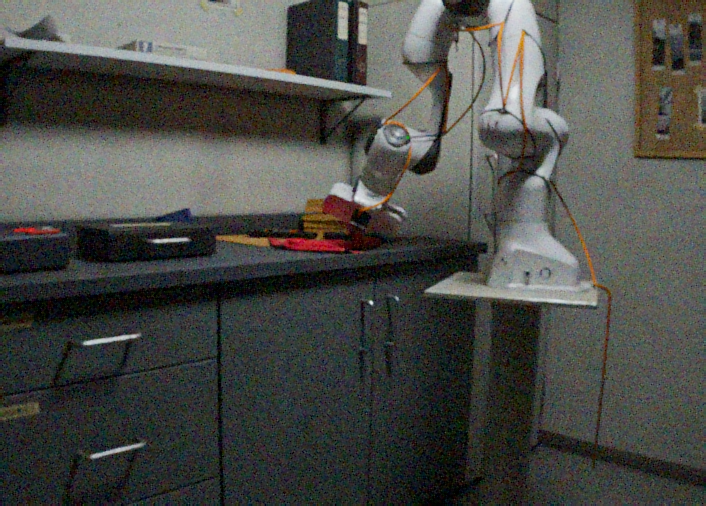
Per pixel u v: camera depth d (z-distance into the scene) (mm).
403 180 2209
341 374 1581
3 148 1511
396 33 2189
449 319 1879
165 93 1821
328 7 1962
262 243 1734
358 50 2016
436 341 1844
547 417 2542
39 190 1588
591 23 2313
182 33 1838
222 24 1931
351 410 1618
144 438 1211
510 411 1414
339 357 1571
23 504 1042
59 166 1621
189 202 1912
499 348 1420
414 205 2183
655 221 2204
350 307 1583
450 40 1509
